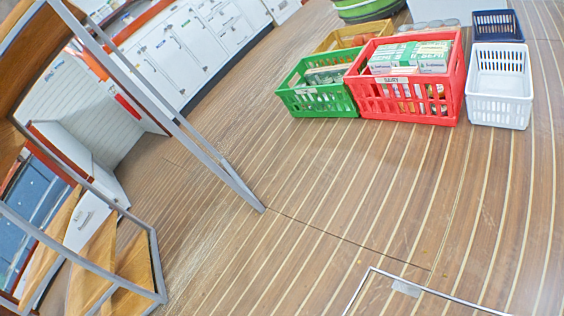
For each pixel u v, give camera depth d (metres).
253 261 0.775
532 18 0.704
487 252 0.422
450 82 0.568
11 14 0.318
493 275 0.383
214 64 2.278
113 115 2.628
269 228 0.835
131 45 1.736
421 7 1.016
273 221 0.847
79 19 0.697
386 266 0.547
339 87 0.871
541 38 0.623
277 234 0.800
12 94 0.604
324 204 0.779
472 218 0.491
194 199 1.215
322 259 0.656
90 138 2.470
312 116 1.112
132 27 1.692
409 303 0.458
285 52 1.921
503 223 0.434
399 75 0.666
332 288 0.584
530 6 0.748
